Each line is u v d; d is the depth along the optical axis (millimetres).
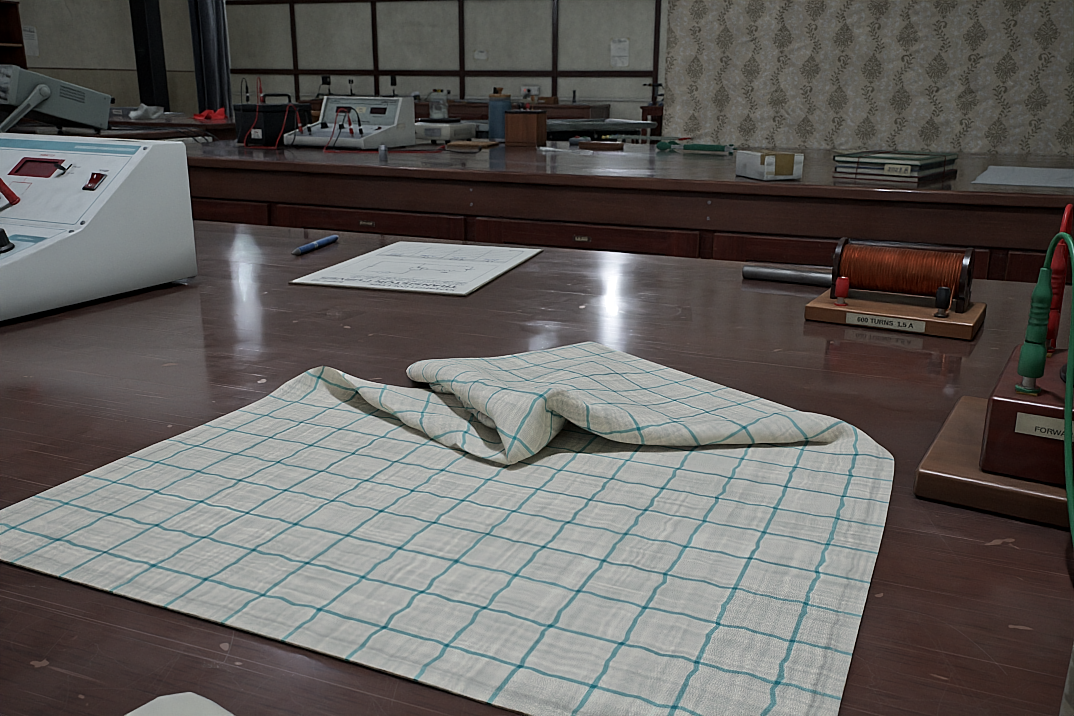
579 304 995
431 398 670
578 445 605
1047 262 501
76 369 761
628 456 588
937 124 3281
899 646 396
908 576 452
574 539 481
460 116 10964
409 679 369
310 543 474
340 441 609
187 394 703
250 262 1208
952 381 747
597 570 451
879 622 413
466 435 597
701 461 582
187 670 376
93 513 506
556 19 10974
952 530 498
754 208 2246
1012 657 390
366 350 820
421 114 11145
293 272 1148
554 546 473
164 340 847
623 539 482
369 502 520
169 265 1053
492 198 2496
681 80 3581
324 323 910
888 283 928
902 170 2234
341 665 380
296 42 12365
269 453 589
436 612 413
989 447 521
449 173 2504
